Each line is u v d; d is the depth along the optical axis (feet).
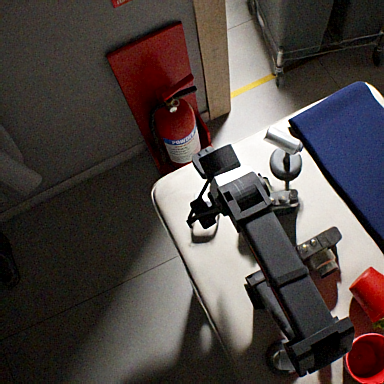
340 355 1.842
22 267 5.559
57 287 5.398
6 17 3.119
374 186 3.195
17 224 5.802
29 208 5.834
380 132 3.350
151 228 5.535
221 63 4.910
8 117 4.123
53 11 3.290
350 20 5.182
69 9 3.349
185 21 4.098
